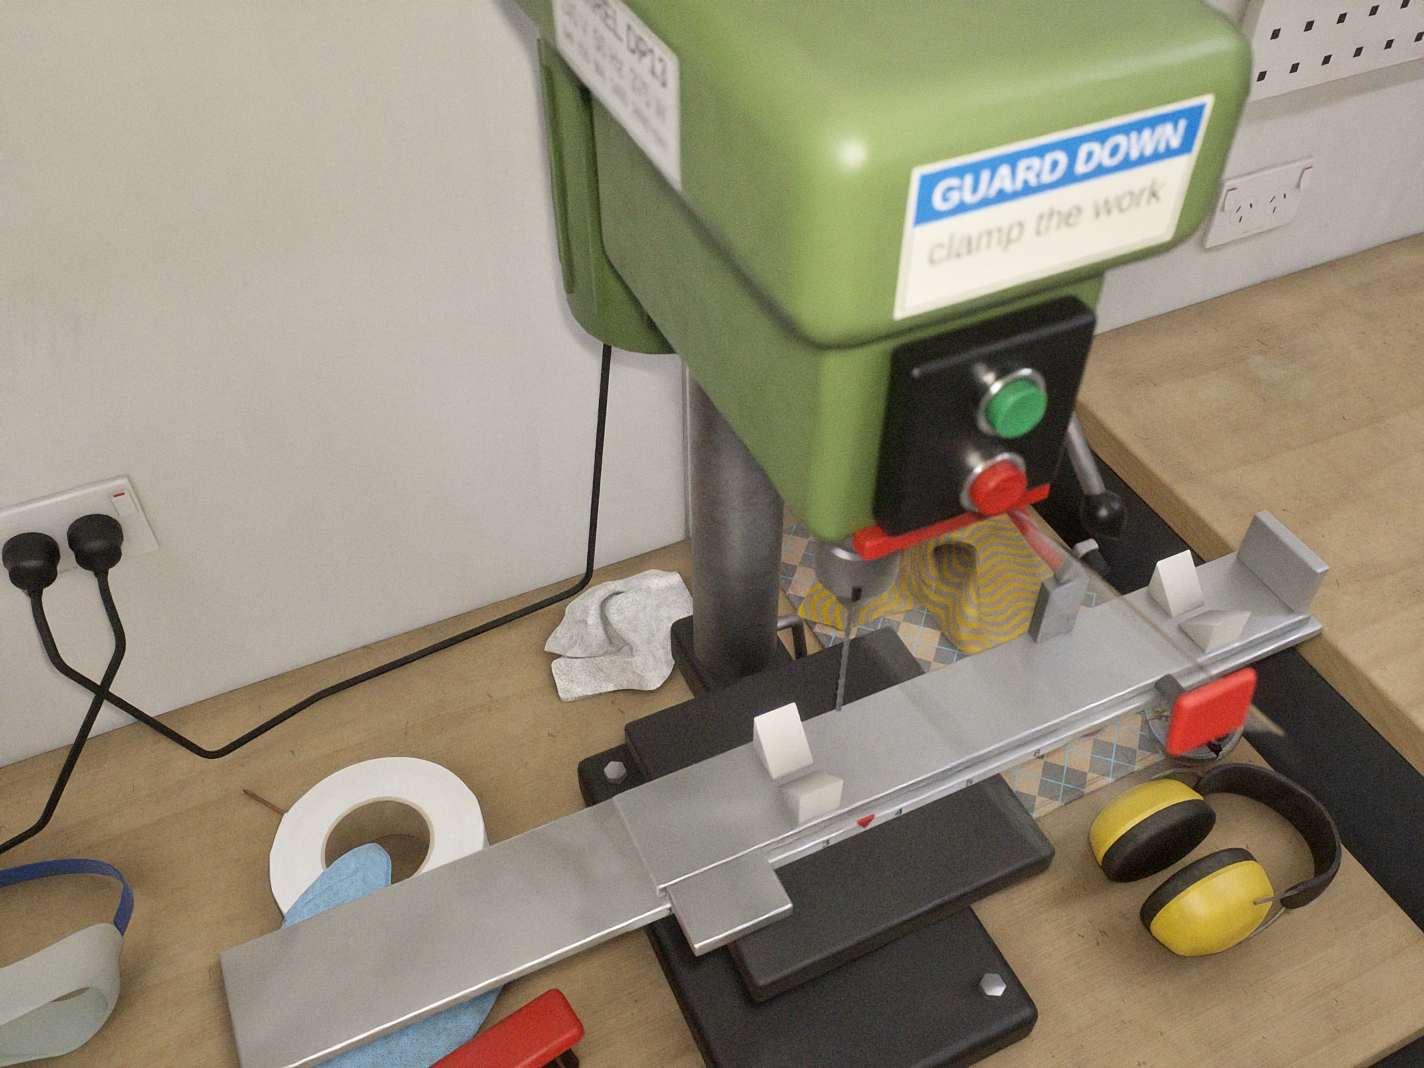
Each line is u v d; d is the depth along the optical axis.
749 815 0.726
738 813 0.727
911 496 0.472
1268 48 1.085
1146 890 0.951
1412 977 0.903
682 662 0.878
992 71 0.369
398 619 1.122
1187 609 0.834
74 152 0.743
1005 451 0.471
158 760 1.032
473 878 0.710
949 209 0.375
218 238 0.816
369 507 1.021
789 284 0.392
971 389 0.445
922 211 0.370
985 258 0.395
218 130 0.770
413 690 1.083
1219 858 0.879
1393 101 1.245
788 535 1.209
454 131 0.837
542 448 1.061
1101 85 0.376
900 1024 0.838
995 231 0.389
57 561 0.900
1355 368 1.238
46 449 0.863
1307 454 1.149
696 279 0.532
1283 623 0.829
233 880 0.956
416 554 1.079
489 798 1.007
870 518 0.501
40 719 1.020
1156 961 0.911
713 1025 0.837
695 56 0.407
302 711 1.067
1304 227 1.320
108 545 0.891
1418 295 1.326
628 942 0.921
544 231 0.919
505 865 0.716
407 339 0.930
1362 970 0.907
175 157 0.770
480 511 1.078
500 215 0.895
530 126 0.859
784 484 0.511
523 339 0.976
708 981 0.859
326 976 0.669
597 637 1.074
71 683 1.009
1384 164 1.308
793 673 0.826
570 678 1.080
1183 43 0.386
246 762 1.031
